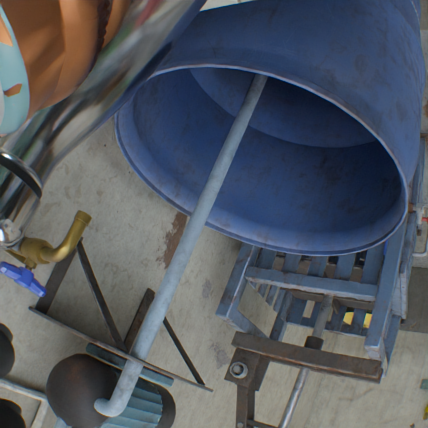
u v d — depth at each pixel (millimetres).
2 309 556
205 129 839
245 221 789
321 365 880
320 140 879
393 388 1904
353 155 804
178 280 585
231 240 1121
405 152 467
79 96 173
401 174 435
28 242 526
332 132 878
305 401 1928
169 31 207
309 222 767
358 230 658
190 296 980
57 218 644
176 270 585
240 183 840
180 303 948
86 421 501
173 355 939
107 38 51
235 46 424
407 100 455
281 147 889
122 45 182
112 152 736
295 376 1718
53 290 637
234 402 1235
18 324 581
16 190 154
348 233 677
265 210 813
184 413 997
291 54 409
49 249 509
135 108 631
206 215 631
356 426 1872
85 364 544
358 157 790
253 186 841
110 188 740
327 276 997
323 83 400
